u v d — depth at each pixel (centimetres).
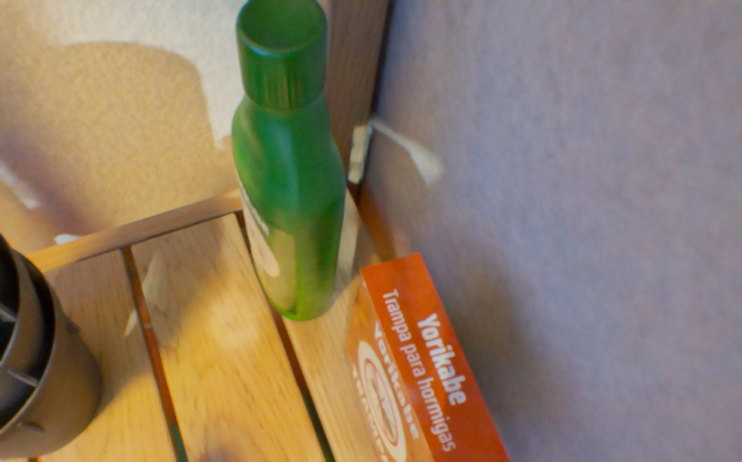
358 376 35.1
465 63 27.1
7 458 33.1
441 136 32.0
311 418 62.3
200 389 39.4
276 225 27.9
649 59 17.1
